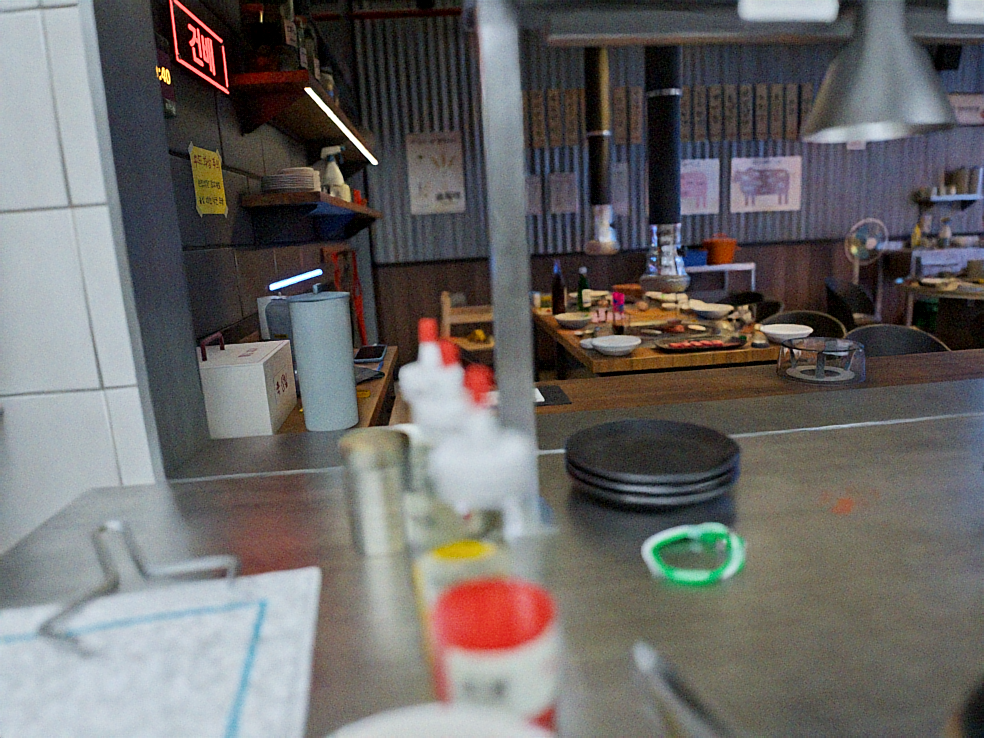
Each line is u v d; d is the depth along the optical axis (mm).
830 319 2878
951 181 5070
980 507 539
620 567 486
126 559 537
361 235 4721
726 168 4917
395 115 4636
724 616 416
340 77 3795
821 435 746
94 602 464
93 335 683
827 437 738
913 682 342
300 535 569
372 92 4586
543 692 280
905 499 566
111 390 694
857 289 4539
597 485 592
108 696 362
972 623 387
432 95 4620
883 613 406
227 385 993
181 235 1290
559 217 4893
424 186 4746
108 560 516
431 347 434
